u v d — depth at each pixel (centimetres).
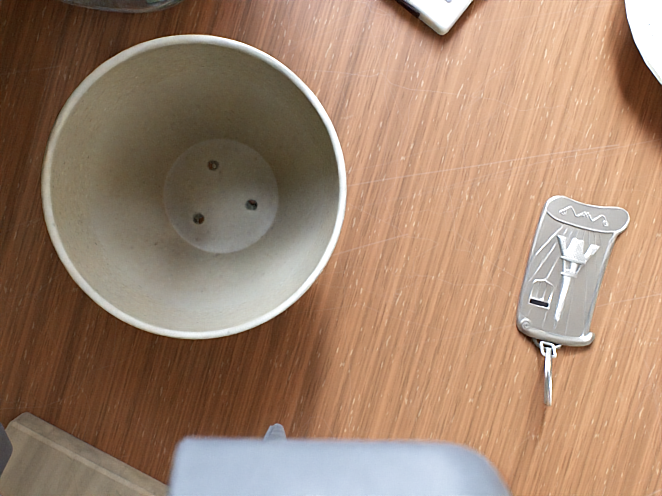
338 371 27.4
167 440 27.2
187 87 22.9
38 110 26.4
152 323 20.2
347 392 27.5
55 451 25.4
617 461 28.2
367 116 27.0
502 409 27.8
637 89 27.5
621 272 27.8
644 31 25.5
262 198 26.5
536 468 28.0
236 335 27.2
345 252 27.2
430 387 27.7
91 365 26.9
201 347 27.1
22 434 25.3
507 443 27.9
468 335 27.6
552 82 27.4
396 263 27.4
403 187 27.2
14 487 25.4
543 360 27.8
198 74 22.1
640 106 27.6
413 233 27.3
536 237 27.3
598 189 27.6
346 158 27.1
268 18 26.7
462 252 27.5
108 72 19.7
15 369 26.8
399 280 27.4
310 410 27.5
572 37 27.3
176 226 26.4
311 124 21.5
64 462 25.4
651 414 28.2
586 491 28.2
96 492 25.6
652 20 26.0
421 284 27.5
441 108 27.2
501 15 27.1
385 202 27.2
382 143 27.1
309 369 27.4
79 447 26.2
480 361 27.7
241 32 26.7
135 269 23.1
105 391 27.0
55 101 26.4
